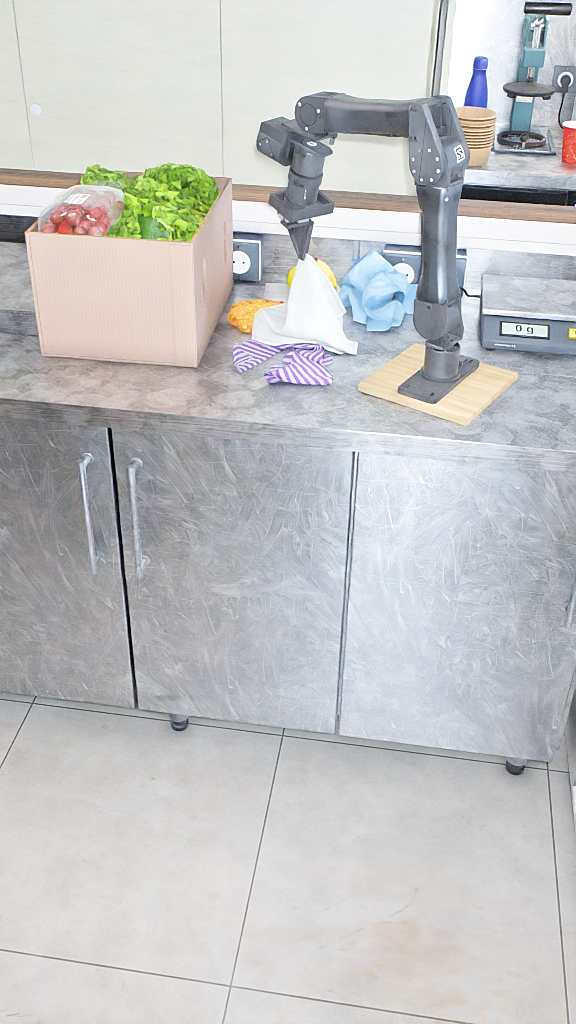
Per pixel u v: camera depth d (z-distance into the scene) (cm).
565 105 330.0
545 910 190.4
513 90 299.2
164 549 185.5
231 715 208.5
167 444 172.0
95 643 202.4
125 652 202.6
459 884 194.7
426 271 164.2
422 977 178.8
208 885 193.3
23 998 174.0
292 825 205.3
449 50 272.8
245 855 199.1
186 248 166.9
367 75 279.6
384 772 217.4
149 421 167.2
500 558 175.2
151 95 291.6
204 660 200.5
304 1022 171.6
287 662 197.3
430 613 184.7
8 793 210.5
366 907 190.1
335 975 178.7
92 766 217.0
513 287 198.3
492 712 196.7
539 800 212.0
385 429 163.0
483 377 176.4
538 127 332.1
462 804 210.7
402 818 207.4
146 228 182.8
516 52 323.2
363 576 182.1
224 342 189.0
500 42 322.2
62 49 287.9
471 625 184.9
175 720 223.4
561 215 206.3
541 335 186.3
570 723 209.9
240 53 281.3
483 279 201.5
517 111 318.0
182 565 187.1
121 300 174.0
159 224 181.4
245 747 222.4
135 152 301.9
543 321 188.6
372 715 202.2
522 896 192.8
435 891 193.3
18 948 181.7
